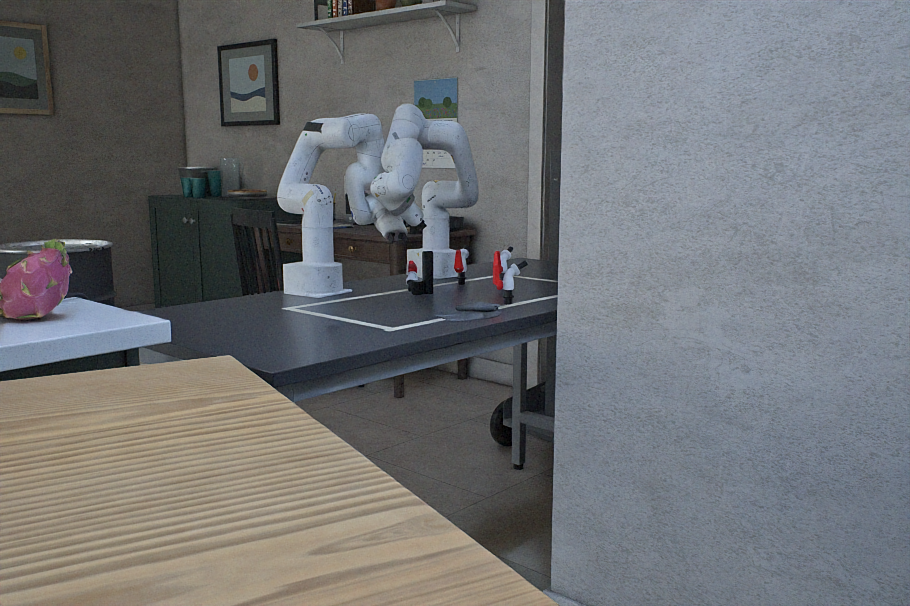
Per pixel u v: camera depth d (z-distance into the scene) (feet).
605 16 5.679
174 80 19.001
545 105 12.667
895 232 4.669
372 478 1.278
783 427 5.232
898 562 4.891
